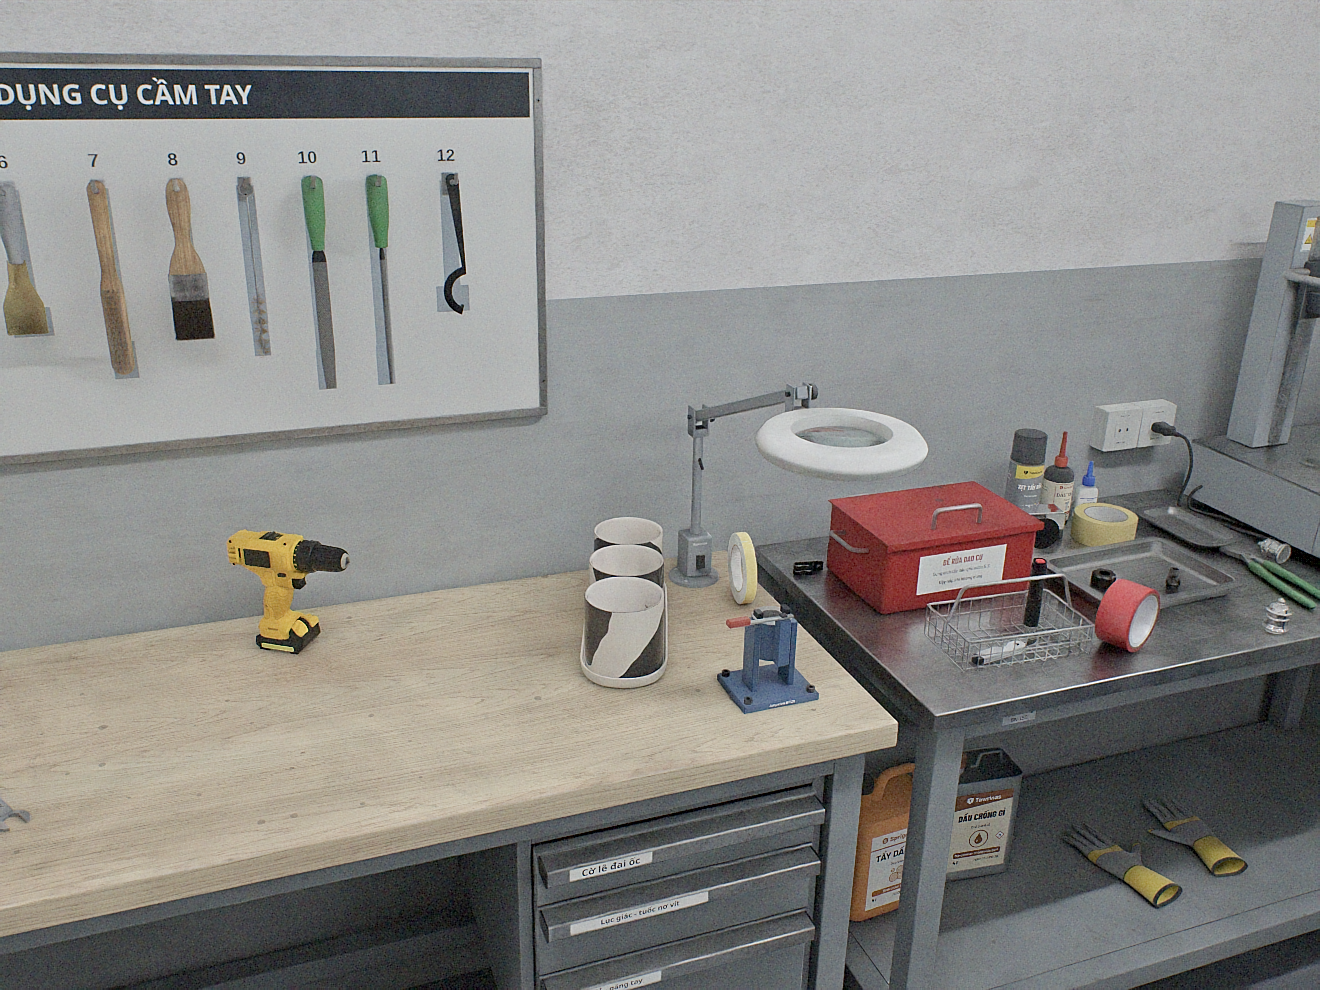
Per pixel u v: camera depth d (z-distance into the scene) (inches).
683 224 76.57
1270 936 88.13
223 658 70.04
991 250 85.77
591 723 64.34
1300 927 89.17
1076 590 80.26
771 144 76.79
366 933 85.04
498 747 62.02
